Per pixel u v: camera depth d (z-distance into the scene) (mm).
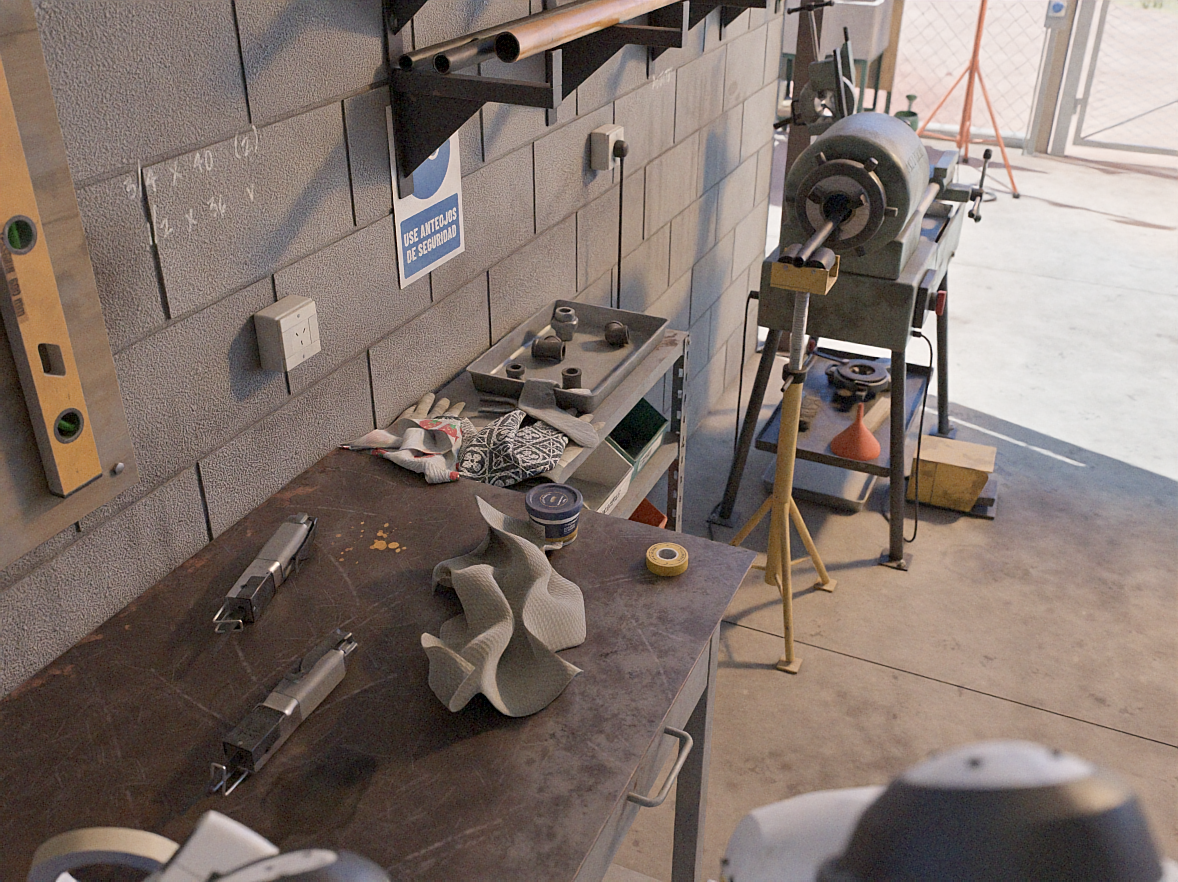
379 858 1084
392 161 1767
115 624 1392
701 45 2966
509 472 1733
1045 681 2612
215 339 1484
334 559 1516
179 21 1315
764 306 2820
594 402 1959
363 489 1673
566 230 2426
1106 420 3744
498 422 1836
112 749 1207
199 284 1433
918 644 2725
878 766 2375
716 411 3780
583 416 1939
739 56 3284
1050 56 6383
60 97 1187
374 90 1689
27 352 1161
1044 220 5591
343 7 1584
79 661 1331
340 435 1797
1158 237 5377
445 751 1208
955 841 379
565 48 2161
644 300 2969
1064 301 4659
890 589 2918
